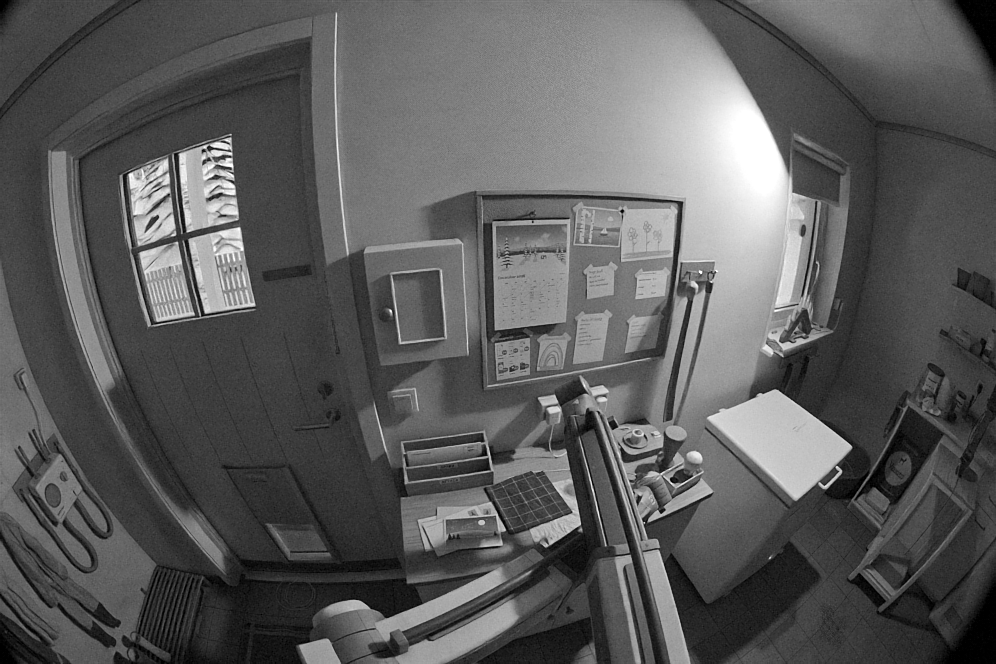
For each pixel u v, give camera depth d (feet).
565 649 3.408
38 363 1.886
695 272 3.180
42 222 1.470
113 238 2.178
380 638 0.894
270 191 2.549
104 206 2.017
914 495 2.264
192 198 5.609
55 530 1.517
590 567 1.186
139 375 2.760
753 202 3.230
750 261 3.540
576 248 2.941
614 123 2.605
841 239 4.031
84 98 1.239
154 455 3.028
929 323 2.943
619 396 3.786
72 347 2.057
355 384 2.973
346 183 2.379
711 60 2.469
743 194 3.157
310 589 4.212
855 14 1.028
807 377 5.139
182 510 3.321
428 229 2.656
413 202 2.551
